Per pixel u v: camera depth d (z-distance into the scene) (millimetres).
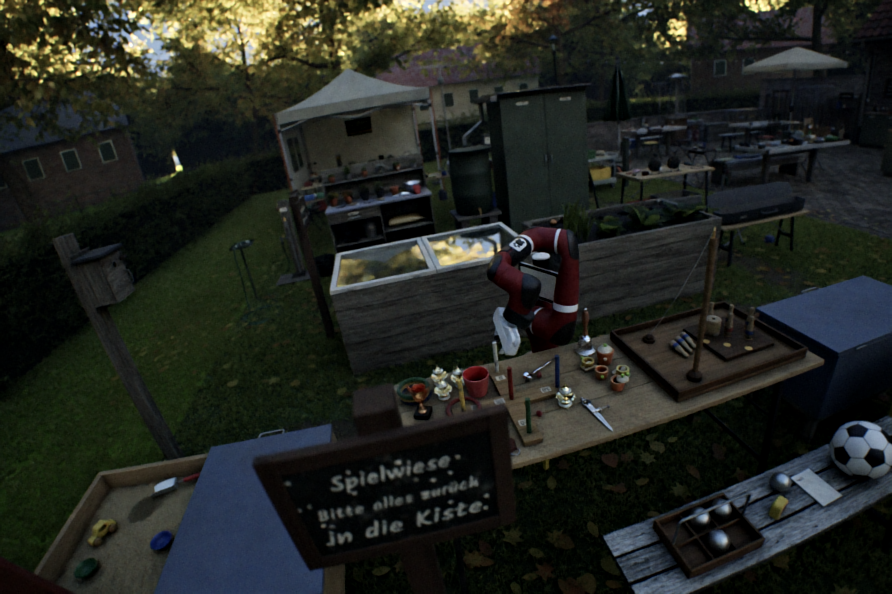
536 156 5347
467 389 1688
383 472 669
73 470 2541
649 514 1807
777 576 1422
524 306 1401
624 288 3472
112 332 2132
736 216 3856
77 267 1901
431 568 824
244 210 11778
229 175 11810
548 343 2012
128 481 1762
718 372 1545
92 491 1639
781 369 1510
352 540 722
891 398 2108
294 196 3365
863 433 1259
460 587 1635
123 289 2059
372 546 737
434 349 3338
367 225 5432
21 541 1995
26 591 810
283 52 21206
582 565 1653
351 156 10945
